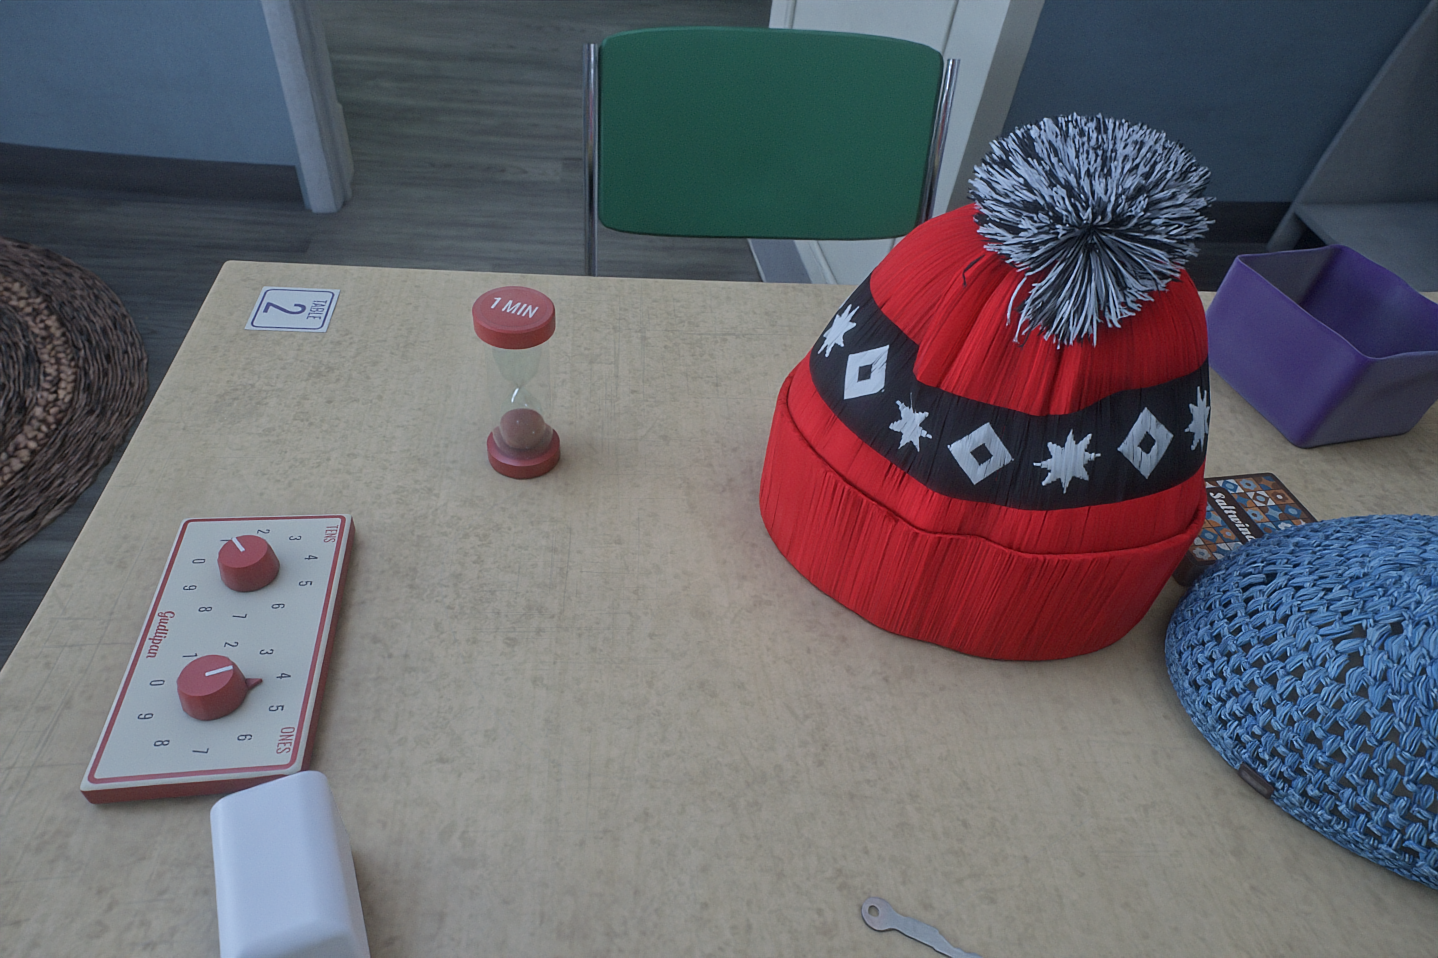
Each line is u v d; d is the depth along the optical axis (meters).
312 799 0.343
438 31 2.928
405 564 0.503
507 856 0.398
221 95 1.987
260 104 2.002
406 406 0.591
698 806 0.419
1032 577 0.440
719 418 0.606
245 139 2.052
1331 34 2.040
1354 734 0.406
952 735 0.454
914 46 0.993
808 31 0.981
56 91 1.978
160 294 1.901
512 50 2.875
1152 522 0.436
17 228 2.015
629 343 0.655
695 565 0.517
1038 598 0.451
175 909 0.377
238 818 0.335
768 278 2.039
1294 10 2.000
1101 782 0.443
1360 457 0.621
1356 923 0.410
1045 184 0.370
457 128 2.499
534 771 0.426
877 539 0.460
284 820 0.336
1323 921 0.409
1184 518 0.448
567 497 0.546
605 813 0.414
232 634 0.447
